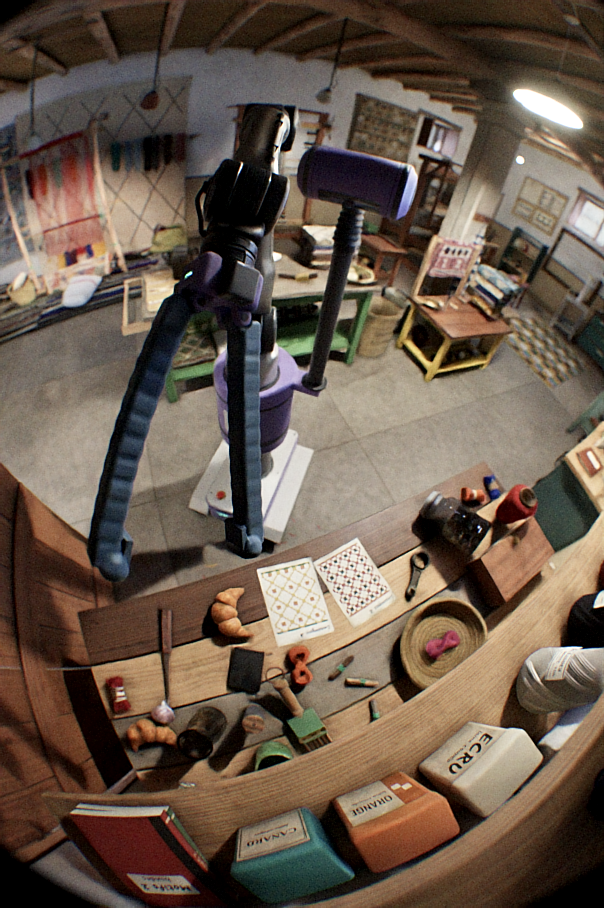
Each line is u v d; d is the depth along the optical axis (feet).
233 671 1.955
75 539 3.361
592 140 4.730
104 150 6.785
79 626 2.643
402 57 4.960
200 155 9.340
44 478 4.943
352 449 6.646
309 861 0.327
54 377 6.480
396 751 0.882
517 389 9.177
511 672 1.123
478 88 3.698
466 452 7.121
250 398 1.111
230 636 2.158
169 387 6.222
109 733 1.983
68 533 3.207
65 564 2.881
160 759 1.365
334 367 8.110
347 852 0.495
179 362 6.199
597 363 12.144
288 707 1.798
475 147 5.492
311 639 2.247
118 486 0.791
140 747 1.387
